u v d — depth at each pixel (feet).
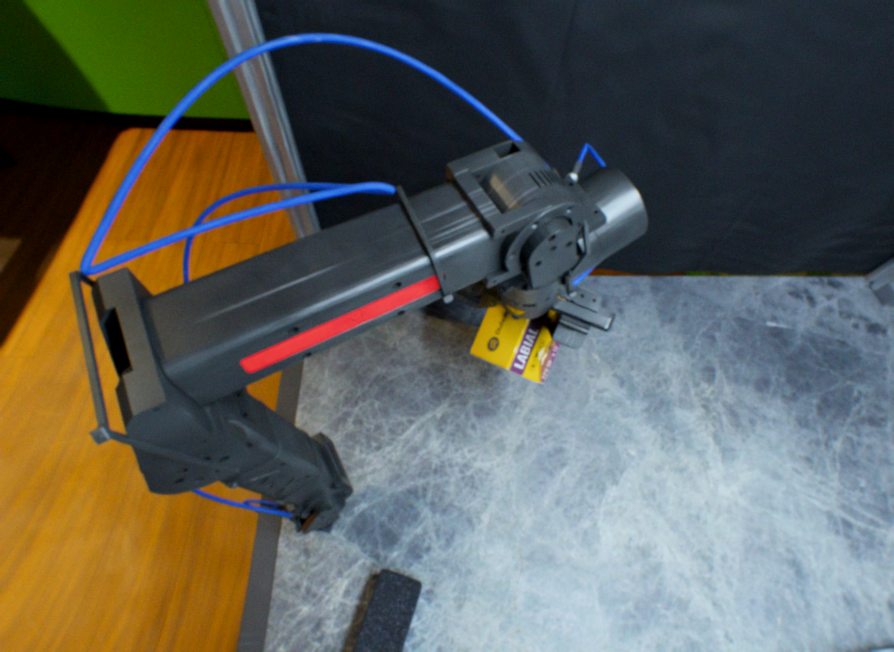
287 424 1.446
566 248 1.054
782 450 2.301
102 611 3.953
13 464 4.465
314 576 1.963
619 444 2.281
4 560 4.127
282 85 1.734
